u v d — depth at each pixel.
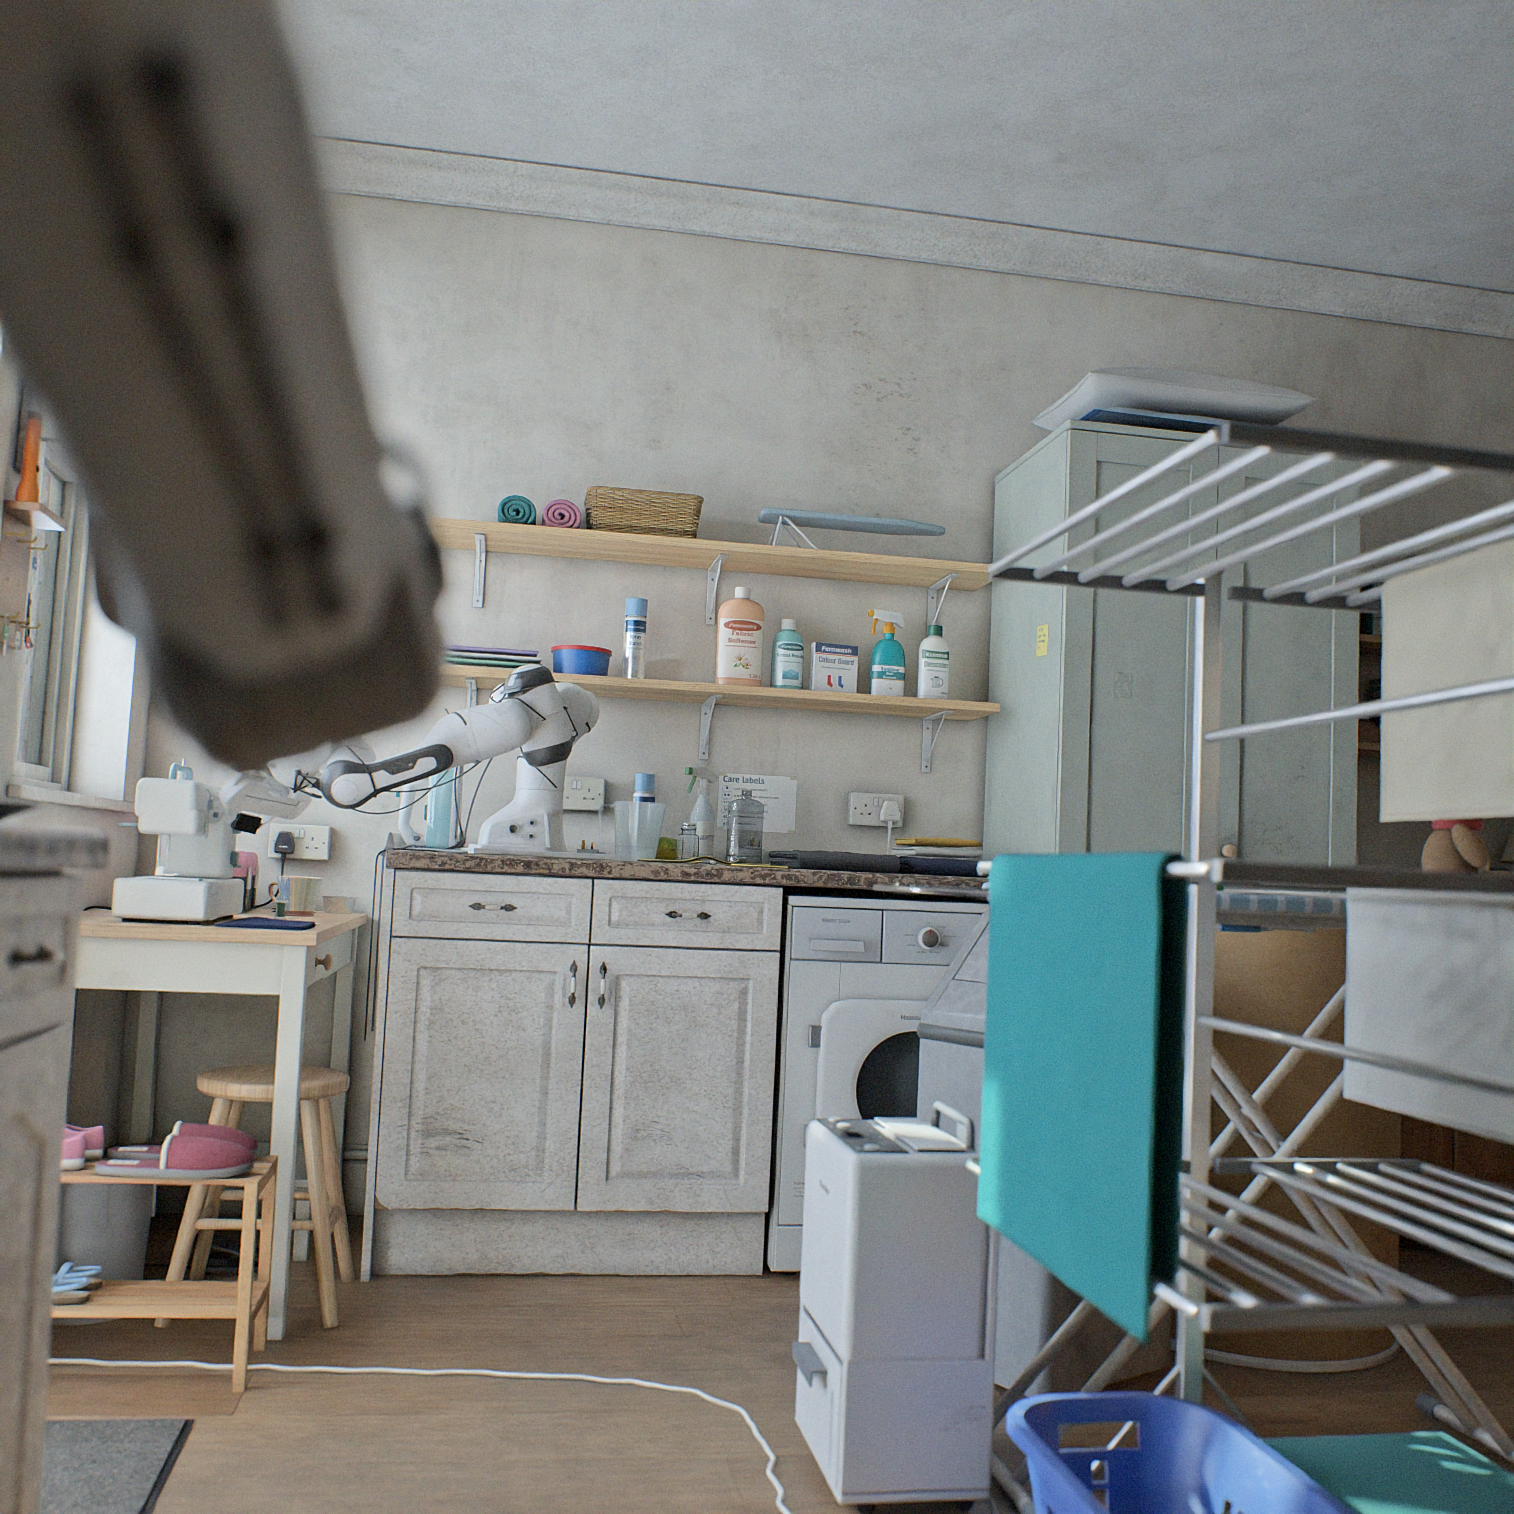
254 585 0.430
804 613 3.884
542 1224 3.124
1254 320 4.184
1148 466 3.493
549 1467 2.123
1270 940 2.777
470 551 3.738
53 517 2.523
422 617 0.494
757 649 3.696
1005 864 1.823
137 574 0.433
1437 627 1.855
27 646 2.557
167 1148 2.376
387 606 0.484
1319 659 3.541
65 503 3.331
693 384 3.873
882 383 3.968
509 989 3.098
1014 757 3.705
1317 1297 1.329
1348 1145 2.749
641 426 3.840
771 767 3.839
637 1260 3.154
